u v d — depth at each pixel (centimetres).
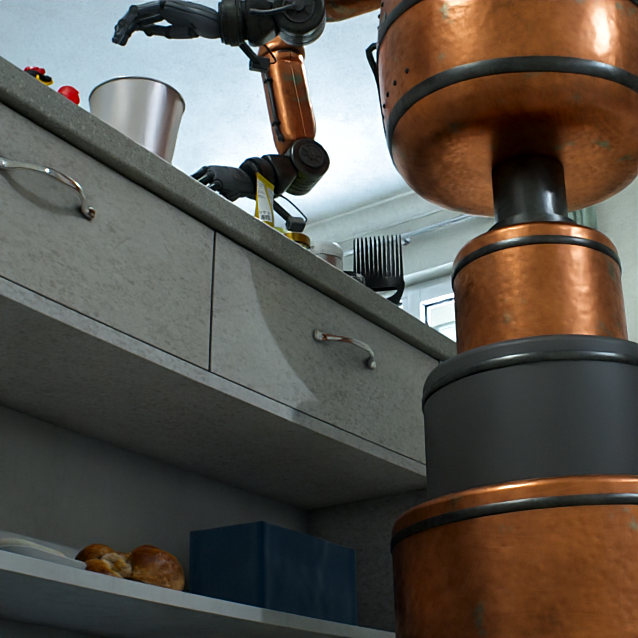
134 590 117.1
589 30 145.1
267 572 147.8
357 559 185.9
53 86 399.5
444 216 486.1
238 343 143.7
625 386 129.6
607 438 125.8
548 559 115.3
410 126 148.6
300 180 174.2
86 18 366.0
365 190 485.4
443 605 118.6
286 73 179.7
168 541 161.3
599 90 143.8
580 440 124.9
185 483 168.0
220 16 141.7
